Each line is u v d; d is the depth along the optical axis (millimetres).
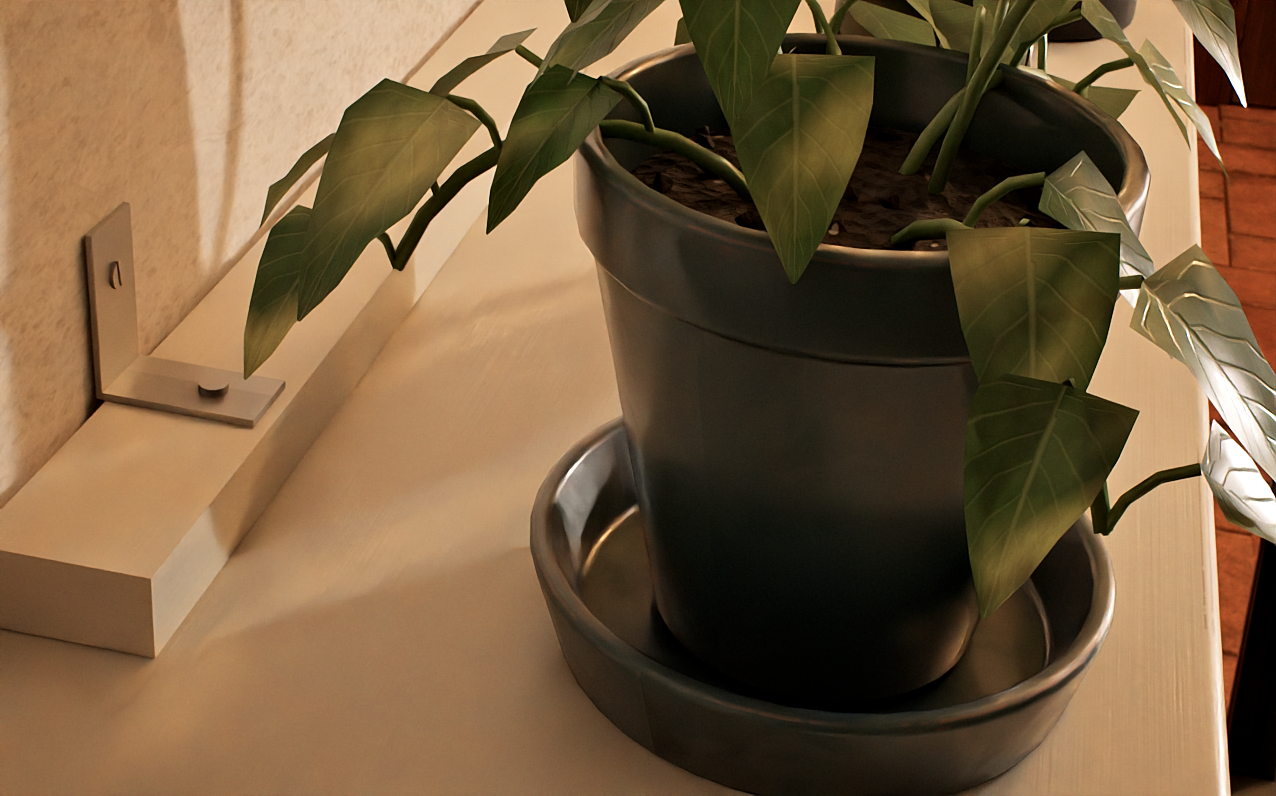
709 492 439
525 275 667
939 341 400
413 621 496
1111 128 458
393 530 531
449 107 431
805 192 389
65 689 467
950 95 498
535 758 454
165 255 572
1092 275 371
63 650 479
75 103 509
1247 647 1764
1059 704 455
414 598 504
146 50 544
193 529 489
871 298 395
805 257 386
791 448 421
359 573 513
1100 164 459
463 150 701
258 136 628
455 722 463
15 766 444
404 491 547
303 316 426
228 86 600
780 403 415
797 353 404
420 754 453
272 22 628
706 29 360
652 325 427
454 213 674
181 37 564
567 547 499
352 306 593
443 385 599
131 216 548
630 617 491
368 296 600
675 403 433
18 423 502
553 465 563
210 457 516
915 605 448
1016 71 488
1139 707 483
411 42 765
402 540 527
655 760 455
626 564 511
